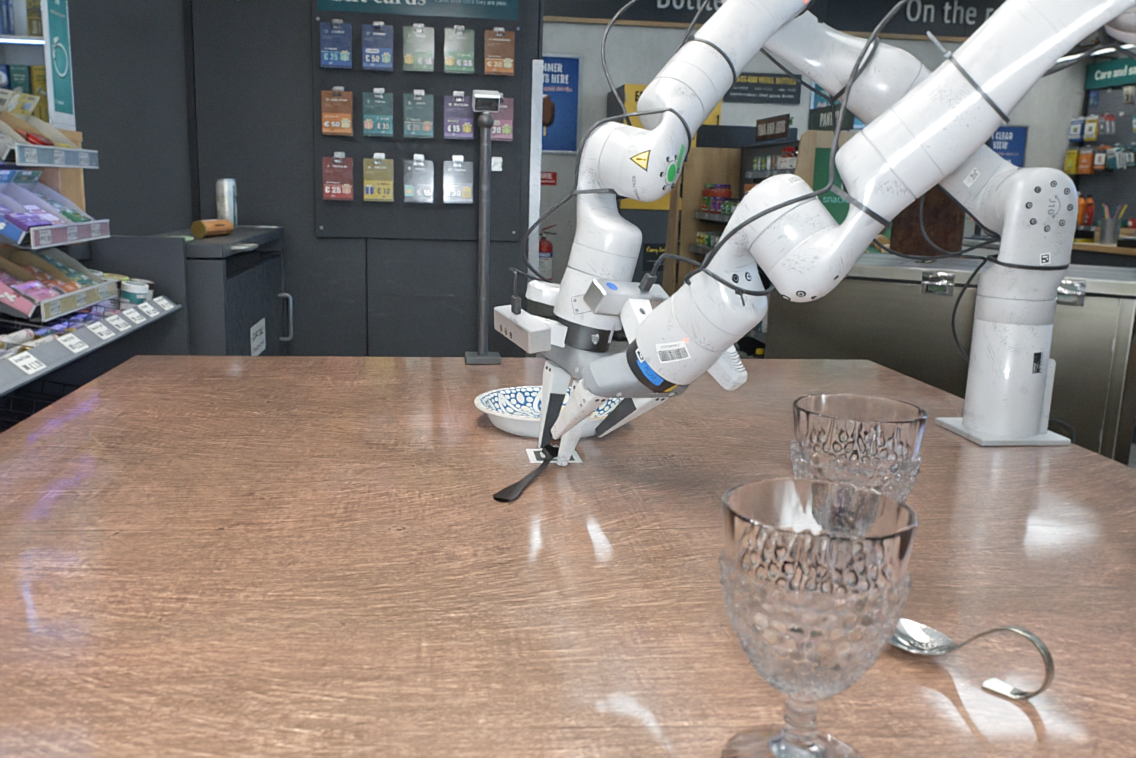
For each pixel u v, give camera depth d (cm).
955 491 101.4
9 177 185.9
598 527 87.6
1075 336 239.4
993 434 122.6
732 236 80.8
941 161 73.6
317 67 303.1
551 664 62.3
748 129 560.3
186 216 310.2
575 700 58.0
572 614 69.6
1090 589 76.8
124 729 53.6
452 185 309.3
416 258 319.9
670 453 112.9
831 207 405.5
